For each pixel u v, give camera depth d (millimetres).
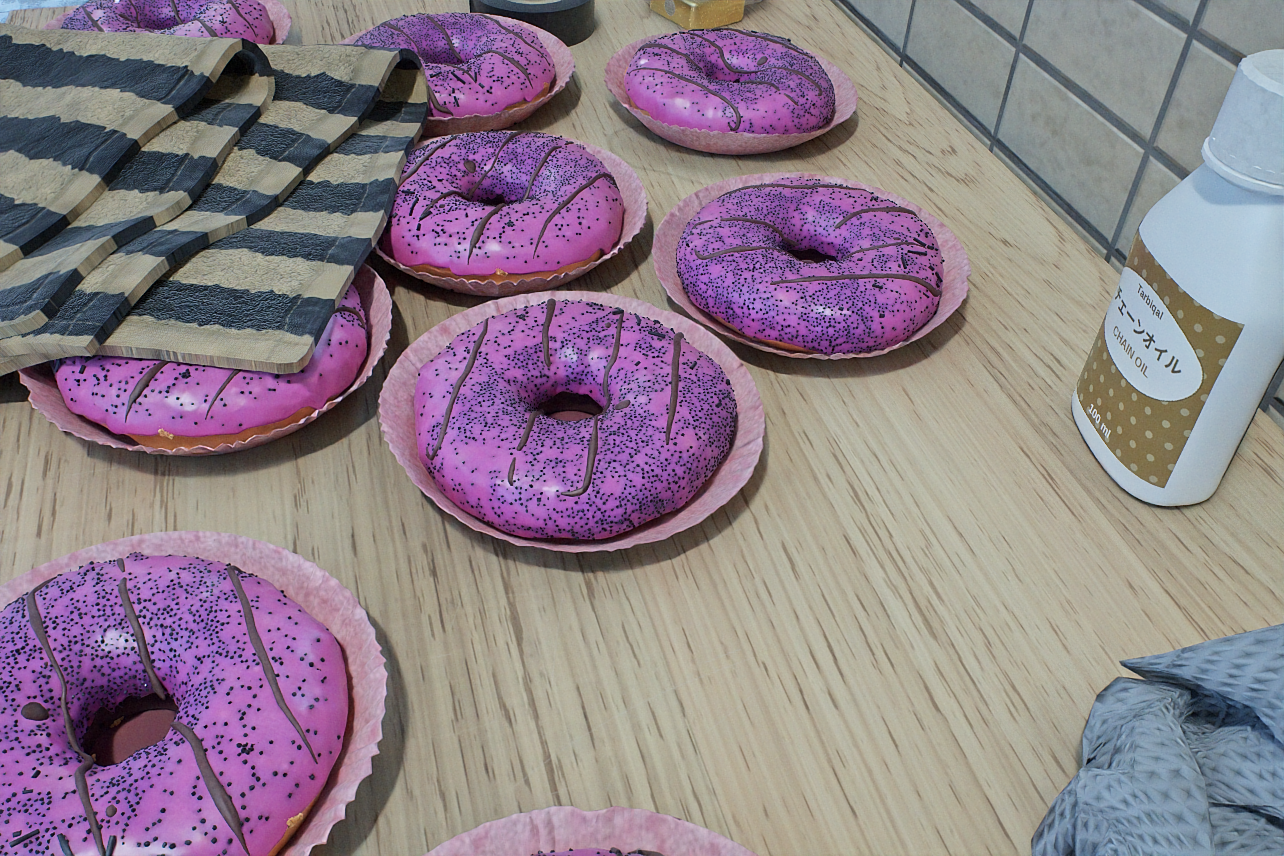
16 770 222
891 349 358
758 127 465
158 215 359
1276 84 260
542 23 538
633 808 248
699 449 308
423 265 385
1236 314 282
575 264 391
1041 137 483
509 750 258
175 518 306
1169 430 309
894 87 536
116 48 424
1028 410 359
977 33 517
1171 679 261
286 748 231
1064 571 307
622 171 434
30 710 233
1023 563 309
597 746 259
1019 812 252
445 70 468
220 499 312
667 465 302
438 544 304
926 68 565
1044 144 482
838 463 336
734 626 288
